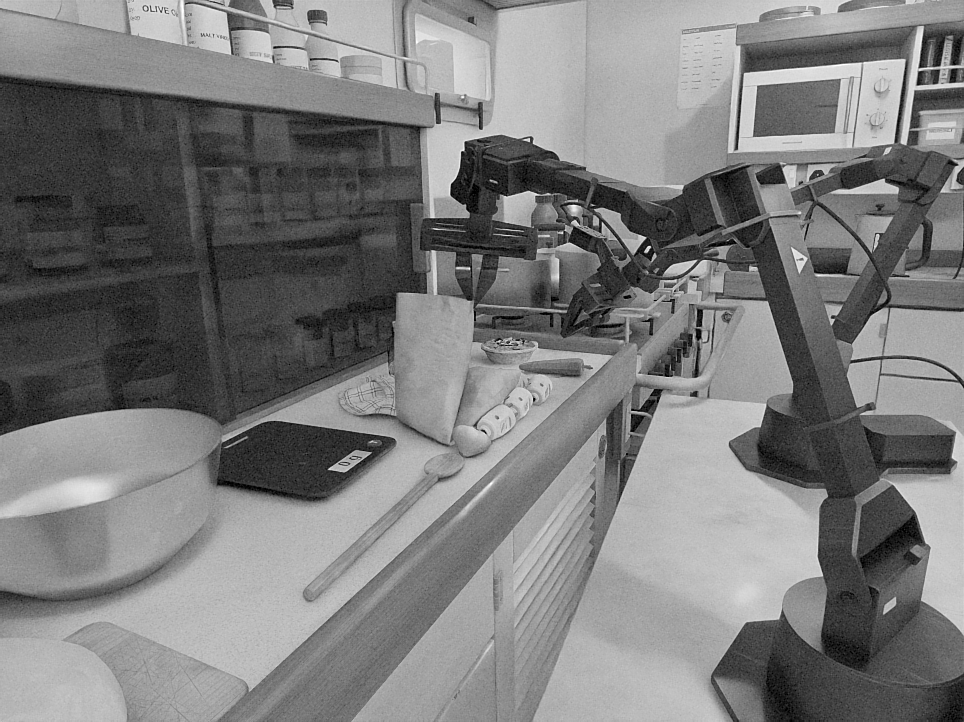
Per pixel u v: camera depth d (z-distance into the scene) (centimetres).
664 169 268.1
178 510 55.4
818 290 49.4
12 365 83.2
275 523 67.3
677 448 101.5
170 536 55.5
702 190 48.4
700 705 52.2
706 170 261.0
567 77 253.7
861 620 45.1
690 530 77.9
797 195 85.9
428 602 55.8
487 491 65.1
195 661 45.7
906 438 91.0
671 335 164.4
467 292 86.1
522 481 73.4
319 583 55.0
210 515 69.3
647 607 64.2
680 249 90.7
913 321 189.4
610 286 97.1
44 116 83.7
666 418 114.2
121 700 39.0
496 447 85.1
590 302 92.8
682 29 251.8
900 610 47.3
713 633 60.3
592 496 112.5
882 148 84.0
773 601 64.6
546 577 92.5
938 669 44.3
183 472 54.5
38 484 65.5
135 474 70.0
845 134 206.7
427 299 88.2
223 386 100.9
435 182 172.4
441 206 175.3
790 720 49.4
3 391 71.3
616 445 126.6
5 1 76.4
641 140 269.3
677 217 50.9
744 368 214.2
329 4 129.2
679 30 252.7
